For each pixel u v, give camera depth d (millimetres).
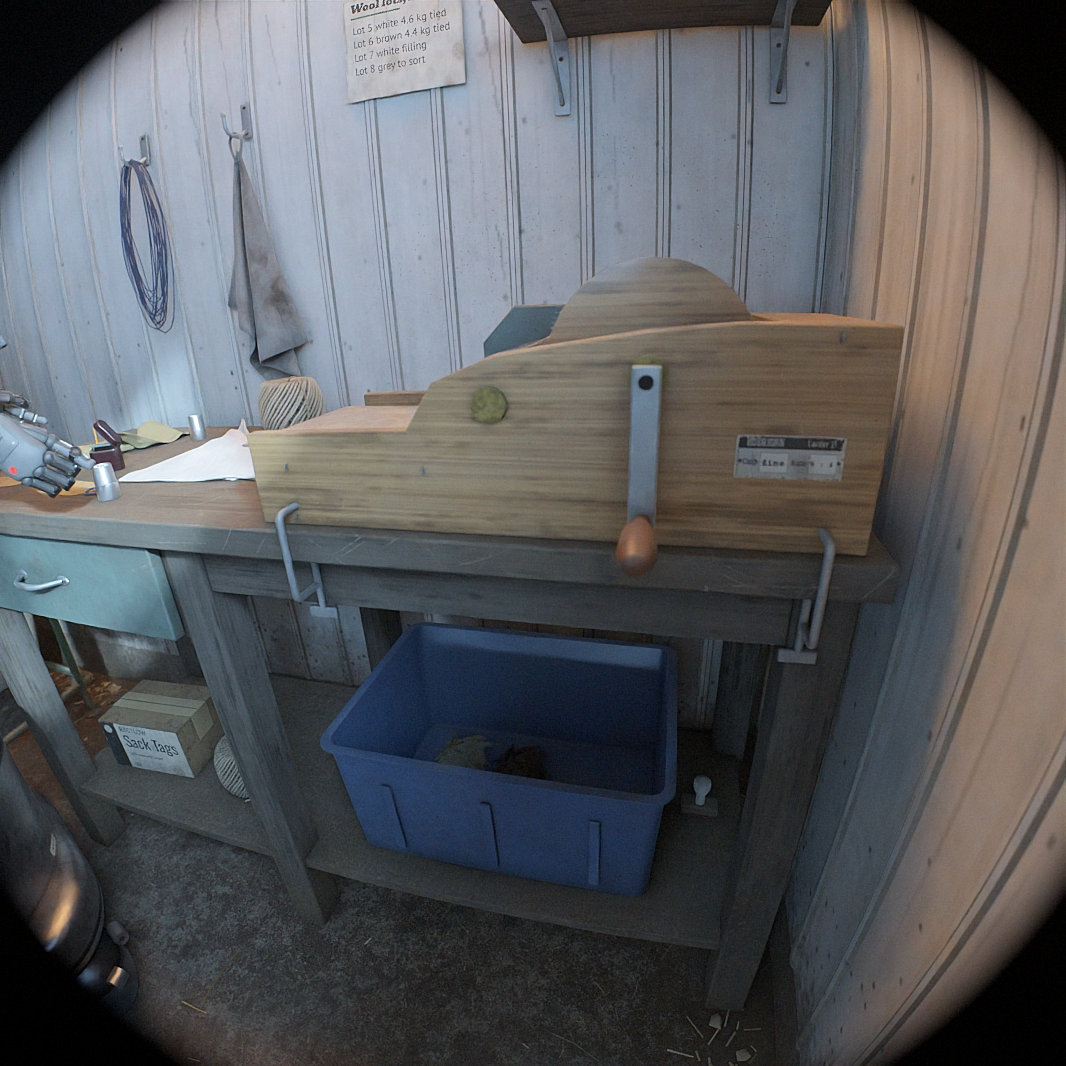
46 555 706
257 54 865
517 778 738
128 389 1200
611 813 730
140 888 980
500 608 585
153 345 1140
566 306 460
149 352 1144
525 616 581
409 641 1075
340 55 842
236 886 1002
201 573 662
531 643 1057
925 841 412
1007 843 294
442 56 808
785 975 748
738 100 752
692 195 819
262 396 931
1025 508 323
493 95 824
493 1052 742
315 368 1074
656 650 1001
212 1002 788
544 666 1068
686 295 436
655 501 440
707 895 800
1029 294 314
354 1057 728
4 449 530
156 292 1023
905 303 521
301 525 581
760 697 1125
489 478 511
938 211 439
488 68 809
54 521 654
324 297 1015
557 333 470
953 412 419
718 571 476
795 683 534
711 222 828
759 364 422
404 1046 748
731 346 422
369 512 555
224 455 847
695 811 935
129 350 1159
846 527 453
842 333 398
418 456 519
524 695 1102
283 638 1375
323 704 1251
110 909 927
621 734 1080
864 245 639
